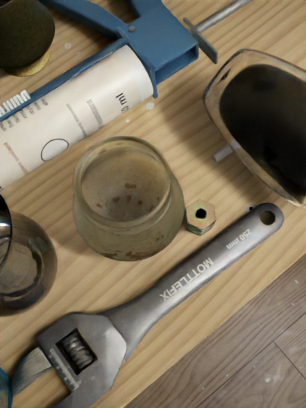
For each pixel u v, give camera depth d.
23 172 0.417
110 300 0.422
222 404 1.171
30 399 0.404
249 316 1.219
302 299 1.226
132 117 0.461
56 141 0.413
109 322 0.404
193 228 0.420
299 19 0.483
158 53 0.429
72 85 0.412
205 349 1.202
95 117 0.418
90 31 0.484
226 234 0.424
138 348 0.412
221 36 0.480
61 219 0.439
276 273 0.425
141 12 0.446
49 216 0.440
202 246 0.431
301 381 1.181
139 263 0.429
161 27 0.438
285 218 0.436
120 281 0.425
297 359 1.193
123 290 0.423
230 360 1.195
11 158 0.403
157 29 0.438
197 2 0.489
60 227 0.437
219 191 0.443
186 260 0.420
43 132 0.406
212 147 0.453
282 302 1.225
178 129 0.458
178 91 0.467
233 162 0.449
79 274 0.427
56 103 0.407
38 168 0.451
